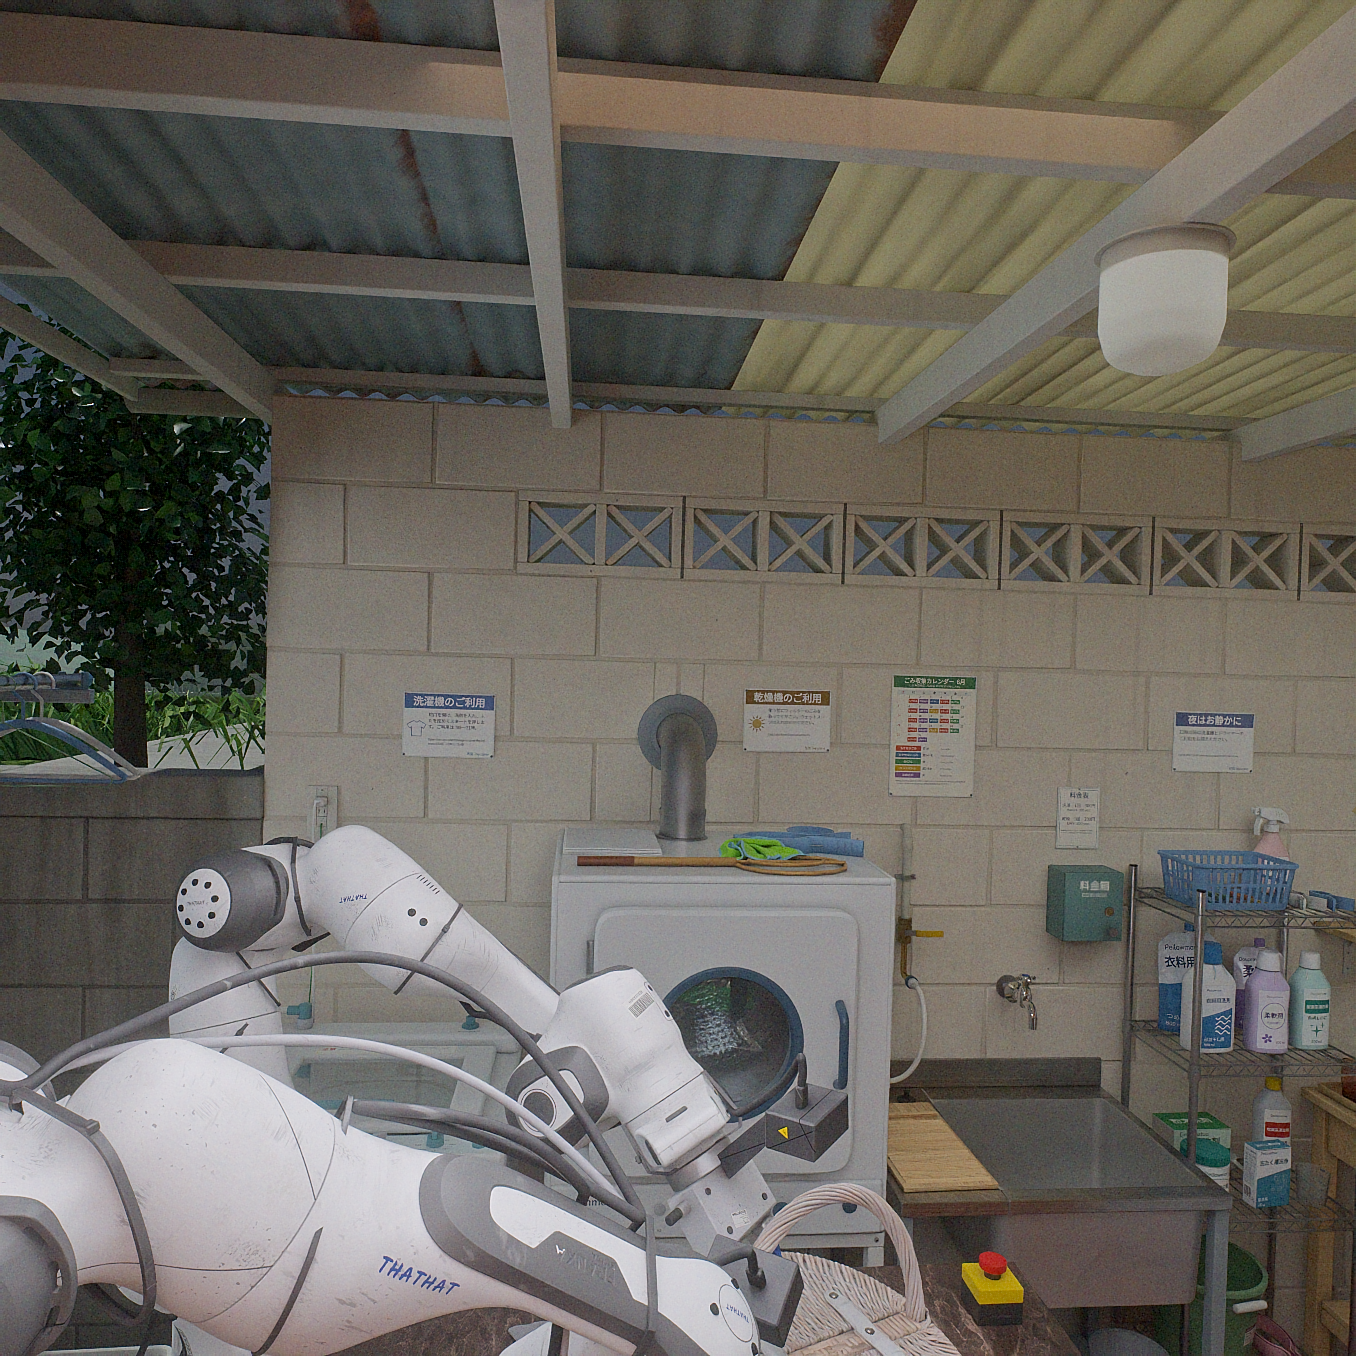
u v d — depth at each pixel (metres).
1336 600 2.624
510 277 1.805
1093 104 1.276
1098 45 1.198
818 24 1.155
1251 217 1.608
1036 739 2.556
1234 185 1.134
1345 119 0.993
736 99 1.236
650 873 1.898
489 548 2.423
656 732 2.445
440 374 2.453
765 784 2.497
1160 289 1.244
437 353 2.319
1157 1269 2.079
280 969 0.593
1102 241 1.422
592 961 1.844
